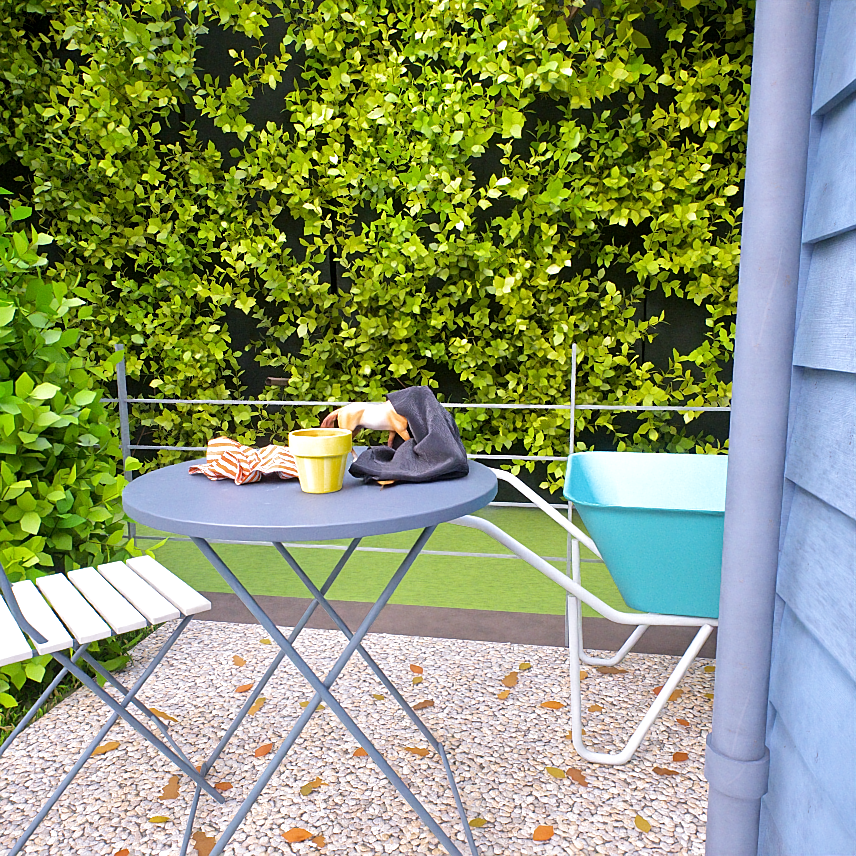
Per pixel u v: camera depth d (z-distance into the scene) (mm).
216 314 3765
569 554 2092
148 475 1251
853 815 715
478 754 1586
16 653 1125
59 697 1823
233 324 4029
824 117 868
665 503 1911
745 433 844
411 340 3596
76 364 1897
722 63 3101
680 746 1615
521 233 3669
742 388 842
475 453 3597
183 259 3702
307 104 3645
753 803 905
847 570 760
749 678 878
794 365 917
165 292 3810
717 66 3181
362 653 1501
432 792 1456
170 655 2080
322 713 1760
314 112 3516
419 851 1291
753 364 828
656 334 3375
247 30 3261
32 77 3760
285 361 3668
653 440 3340
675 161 3377
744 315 832
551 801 1426
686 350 3608
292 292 3634
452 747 1614
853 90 783
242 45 3785
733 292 3184
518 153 3613
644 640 2188
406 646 2134
